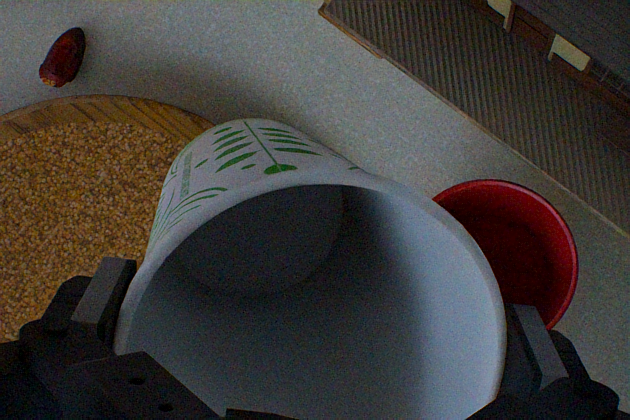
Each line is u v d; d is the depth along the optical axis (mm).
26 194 641
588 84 357
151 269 204
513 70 366
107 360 173
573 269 562
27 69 689
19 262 636
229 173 232
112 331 209
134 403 161
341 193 316
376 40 373
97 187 637
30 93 687
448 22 371
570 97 363
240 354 288
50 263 634
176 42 681
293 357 288
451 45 370
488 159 650
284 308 312
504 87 366
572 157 360
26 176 643
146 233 630
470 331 234
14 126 648
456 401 235
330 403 266
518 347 217
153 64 681
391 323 273
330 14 376
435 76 369
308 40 672
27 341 186
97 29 688
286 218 316
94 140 641
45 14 693
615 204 357
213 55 677
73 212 637
